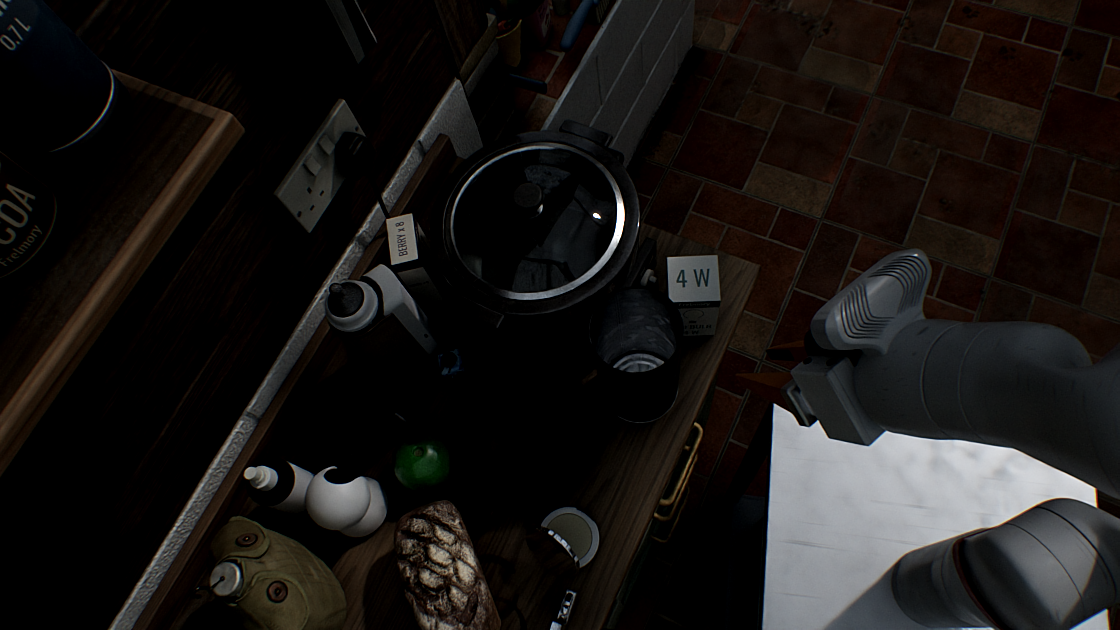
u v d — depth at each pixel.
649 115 2.169
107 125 0.487
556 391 0.973
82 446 0.732
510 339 0.895
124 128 0.501
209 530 0.940
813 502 0.927
